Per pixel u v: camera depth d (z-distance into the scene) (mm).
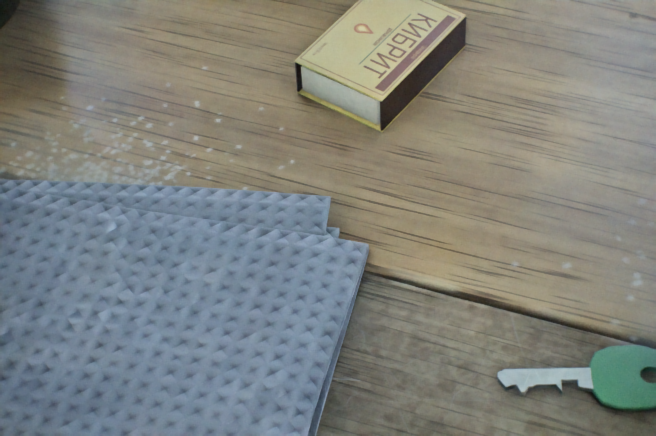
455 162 488
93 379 421
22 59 534
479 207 474
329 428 418
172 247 453
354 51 505
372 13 518
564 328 439
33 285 446
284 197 469
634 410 417
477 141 494
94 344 429
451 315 444
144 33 540
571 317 442
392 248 464
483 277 454
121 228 459
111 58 532
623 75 513
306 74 505
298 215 463
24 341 431
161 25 543
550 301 446
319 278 441
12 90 523
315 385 414
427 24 512
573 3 540
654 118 498
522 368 429
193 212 466
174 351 426
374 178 485
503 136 495
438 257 460
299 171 489
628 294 447
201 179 488
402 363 433
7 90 523
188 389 417
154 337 430
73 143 503
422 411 421
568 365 429
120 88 521
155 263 449
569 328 439
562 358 431
